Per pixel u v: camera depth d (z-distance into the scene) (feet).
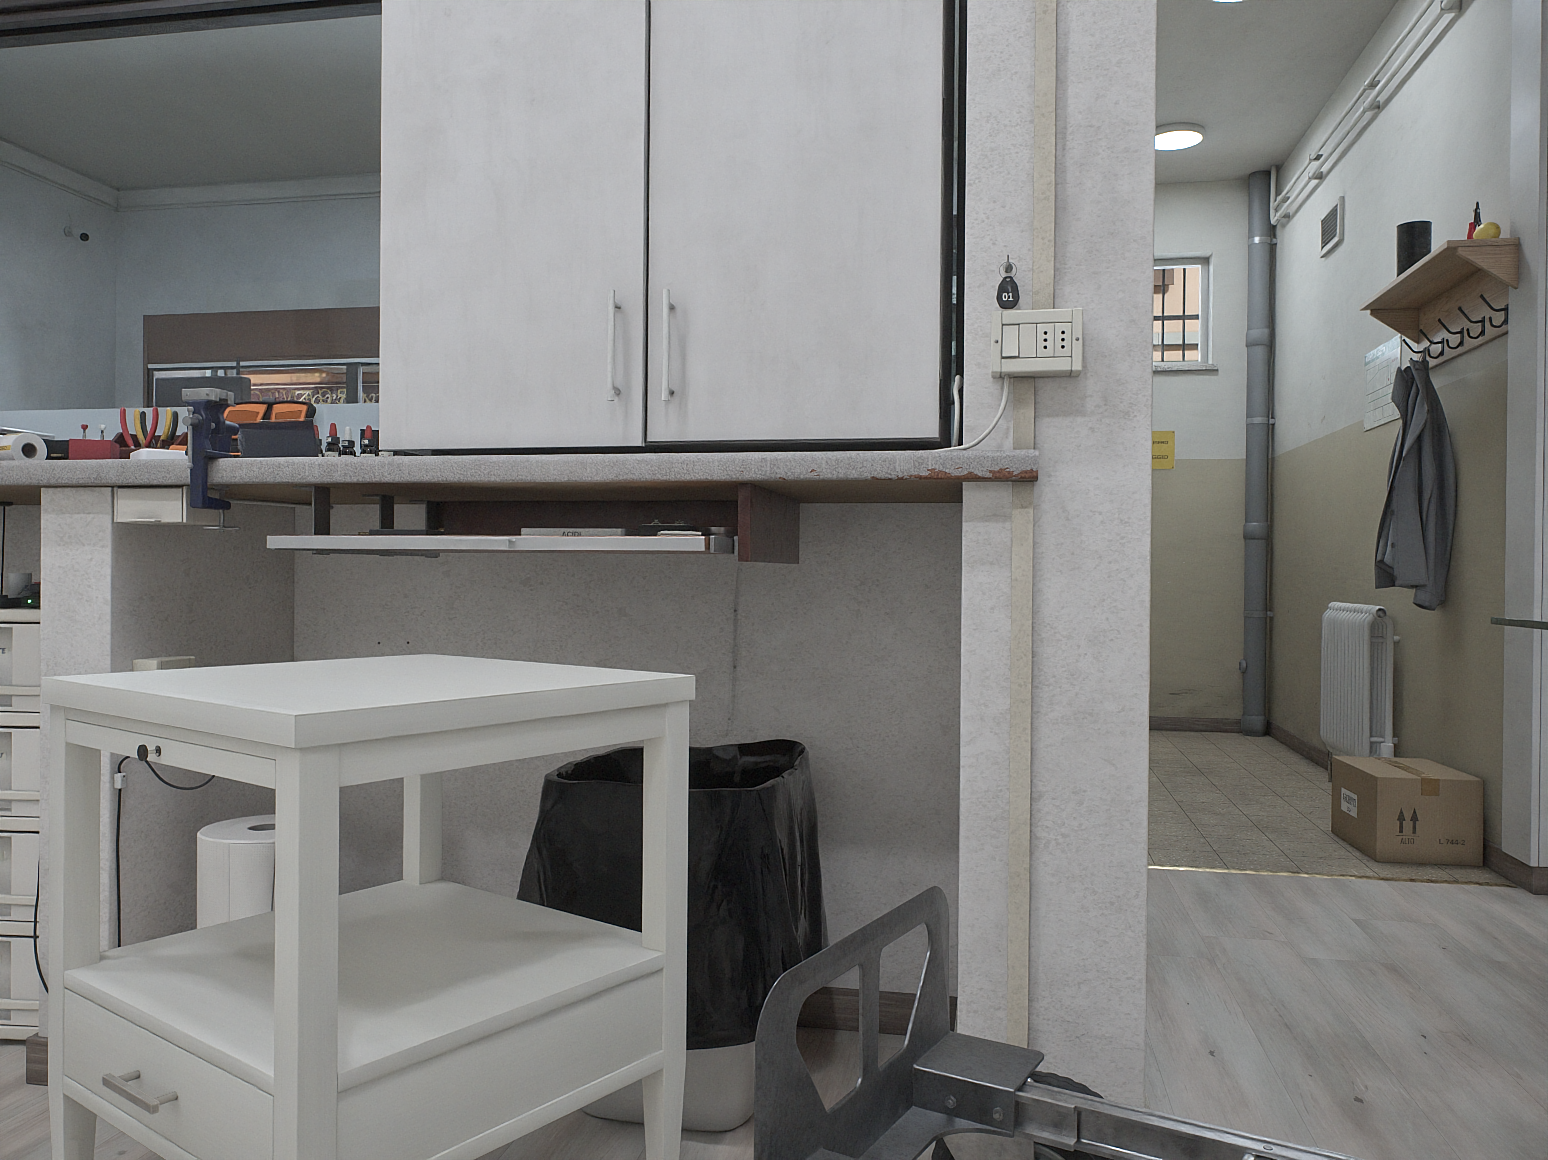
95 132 21.111
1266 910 9.613
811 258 5.697
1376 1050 6.796
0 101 19.734
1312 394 17.626
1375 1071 6.508
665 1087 4.454
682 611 7.236
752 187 5.751
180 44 17.516
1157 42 15.134
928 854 6.954
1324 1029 7.103
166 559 6.545
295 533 7.740
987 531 5.300
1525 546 10.303
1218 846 11.862
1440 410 12.172
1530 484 10.218
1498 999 7.634
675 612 7.245
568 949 4.469
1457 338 11.901
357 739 3.378
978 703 5.311
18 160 22.036
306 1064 3.274
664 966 4.440
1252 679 19.953
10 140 21.547
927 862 6.955
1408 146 13.567
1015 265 5.225
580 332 5.892
